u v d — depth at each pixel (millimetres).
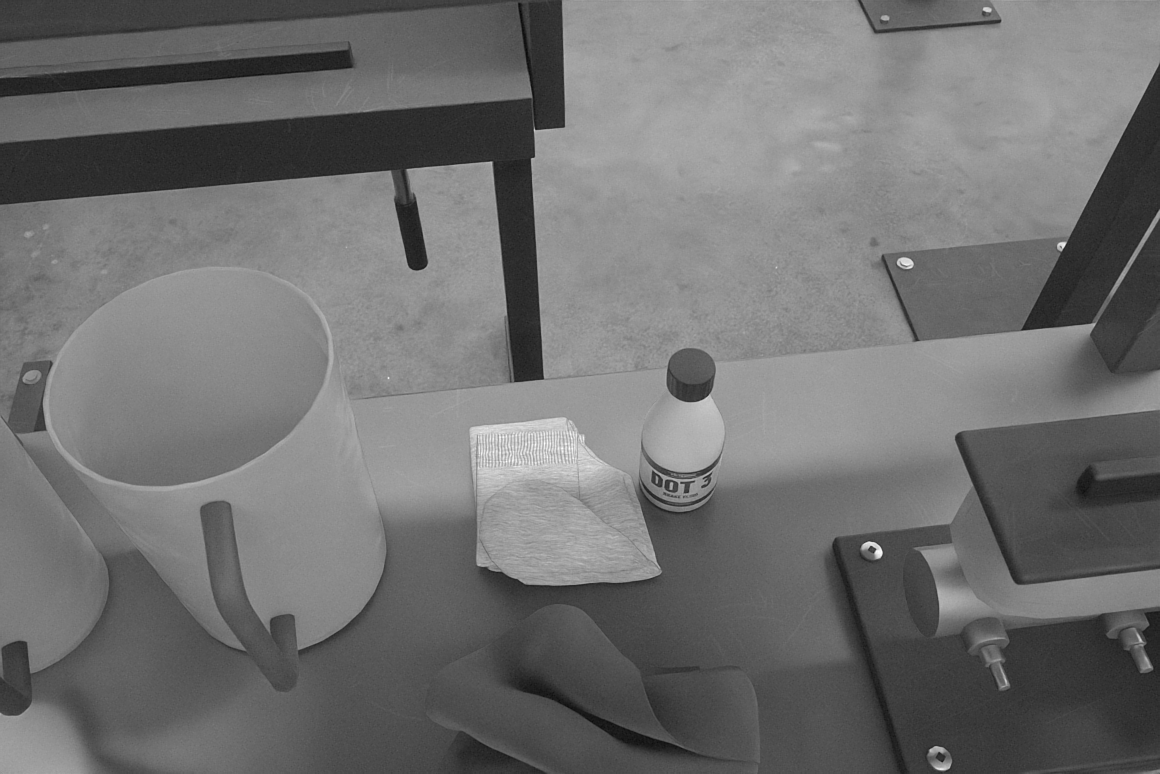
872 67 2438
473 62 949
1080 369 751
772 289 2014
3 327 1976
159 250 2096
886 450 710
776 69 2437
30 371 1855
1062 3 2588
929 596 535
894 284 2006
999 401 734
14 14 230
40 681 617
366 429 725
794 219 2131
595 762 520
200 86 932
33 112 912
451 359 1916
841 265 2050
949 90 2382
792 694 607
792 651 623
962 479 695
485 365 1907
